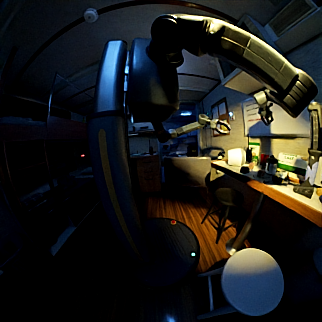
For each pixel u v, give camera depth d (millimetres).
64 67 319
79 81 642
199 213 1076
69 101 928
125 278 330
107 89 195
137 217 302
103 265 392
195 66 769
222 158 1370
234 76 439
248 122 739
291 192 141
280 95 76
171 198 1511
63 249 354
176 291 252
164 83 215
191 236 537
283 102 77
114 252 551
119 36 289
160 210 1221
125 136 278
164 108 270
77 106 1195
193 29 65
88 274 259
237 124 933
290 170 270
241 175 397
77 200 810
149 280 244
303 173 169
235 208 998
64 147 1163
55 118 503
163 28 77
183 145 4249
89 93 994
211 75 898
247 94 631
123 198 254
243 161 514
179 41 104
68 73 423
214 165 679
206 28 56
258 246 374
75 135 857
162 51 145
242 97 721
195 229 832
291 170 261
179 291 250
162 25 69
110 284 249
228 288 92
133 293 224
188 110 2560
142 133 1781
